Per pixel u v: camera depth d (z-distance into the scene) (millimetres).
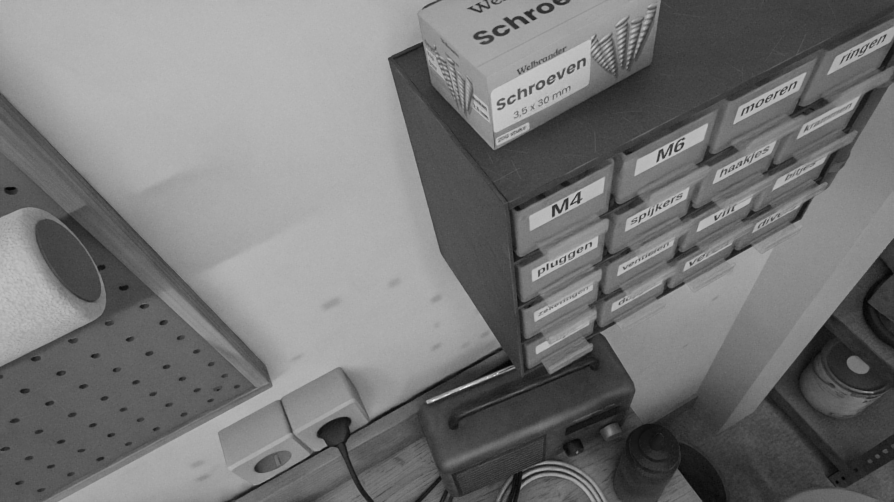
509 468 725
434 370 761
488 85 296
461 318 697
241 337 530
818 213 922
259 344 549
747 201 457
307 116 398
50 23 292
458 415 662
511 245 340
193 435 604
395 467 806
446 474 666
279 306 524
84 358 426
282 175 423
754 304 1182
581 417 683
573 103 340
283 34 350
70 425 470
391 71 401
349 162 444
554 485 764
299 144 411
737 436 1613
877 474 1517
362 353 647
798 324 1109
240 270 470
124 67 321
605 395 684
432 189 465
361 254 527
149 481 626
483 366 774
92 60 312
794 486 1527
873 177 806
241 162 399
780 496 1518
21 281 245
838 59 367
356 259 528
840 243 911
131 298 407
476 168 326
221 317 498
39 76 306
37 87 309
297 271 503
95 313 274
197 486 682
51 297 250
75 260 278
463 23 318
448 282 628
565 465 771
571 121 337
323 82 385
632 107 336
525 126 333
